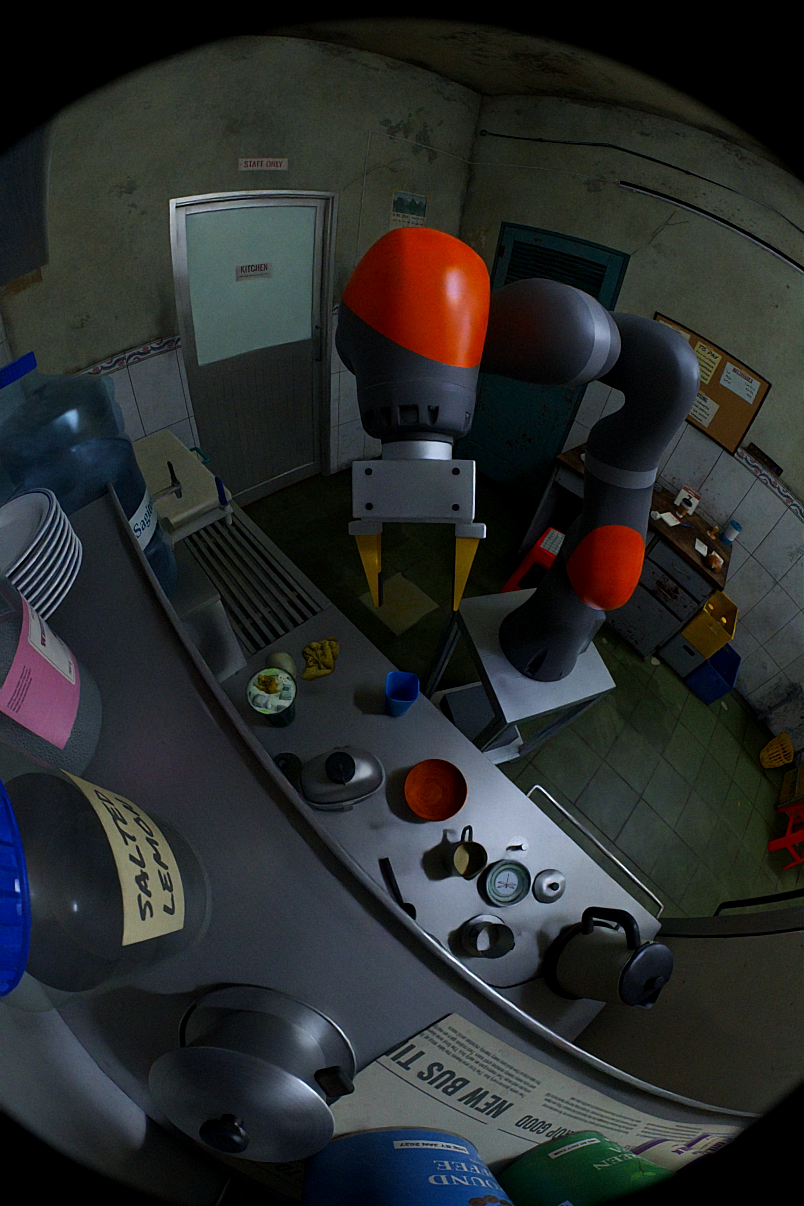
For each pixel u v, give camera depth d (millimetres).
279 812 184
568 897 586
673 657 1943
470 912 572
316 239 1266
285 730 749
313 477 2650
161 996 111
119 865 84
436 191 1221
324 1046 107
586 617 811
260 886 160
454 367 245
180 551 666
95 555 272
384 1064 105
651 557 1625
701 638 1722
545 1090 86
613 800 1514
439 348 233
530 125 593
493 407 2428
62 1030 68
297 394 2052
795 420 902
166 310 1102
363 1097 89
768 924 284
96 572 262
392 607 2032
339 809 671
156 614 245
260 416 1995
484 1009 127
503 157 919
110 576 261
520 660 940
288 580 969
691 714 1804
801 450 957
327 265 1414
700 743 1699
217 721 208
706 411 1315
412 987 135
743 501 1411
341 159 831
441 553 2301
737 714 1820
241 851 169
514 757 1482
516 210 1224
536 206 1127
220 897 153
